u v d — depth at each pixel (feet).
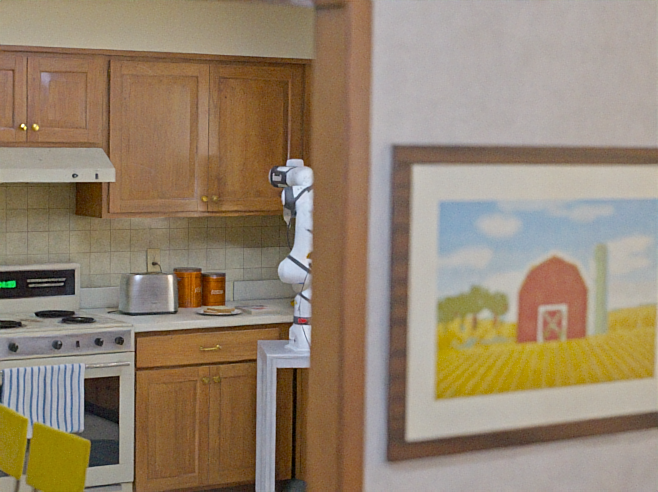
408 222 10.661
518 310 11.333
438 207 10.854
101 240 24.645
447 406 11.029
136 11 23.516
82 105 23.188
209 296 25.203
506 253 11.230
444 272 10.926
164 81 23.915
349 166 10.462
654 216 12.039
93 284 24.622
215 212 24.646
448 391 11.024
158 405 23.157
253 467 24.168
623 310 11.926
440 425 11.006
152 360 23.043
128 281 23.742
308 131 25.436
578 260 11.627
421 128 10.810
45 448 16.506
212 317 23.735
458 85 10.964
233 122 24.637
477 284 11.100
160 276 23.907
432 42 10.810
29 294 23.754
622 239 11.866
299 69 25.247
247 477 24.115
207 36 24.226
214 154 24.482
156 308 23.890
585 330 11.719
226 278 25.972
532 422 11.489
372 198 10.620
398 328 10.679
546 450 11.680
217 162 24.523
